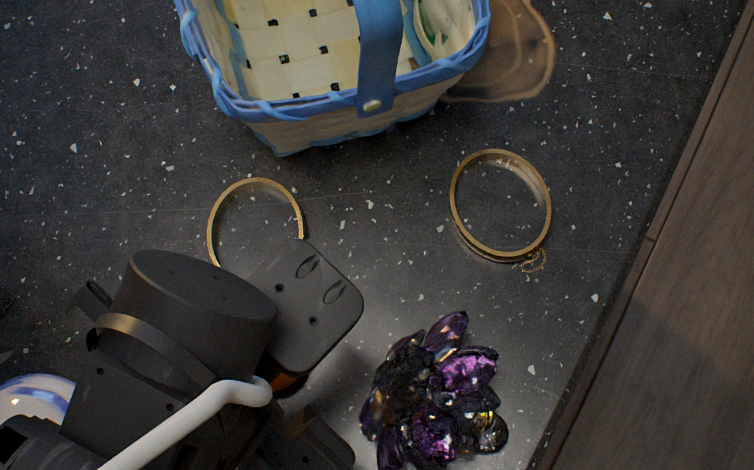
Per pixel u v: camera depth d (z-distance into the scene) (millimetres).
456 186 759
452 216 743
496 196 757
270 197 764
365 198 761
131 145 776
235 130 774
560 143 763
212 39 706
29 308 756
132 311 490
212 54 681
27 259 763
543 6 783
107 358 488
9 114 785
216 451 514
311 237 757
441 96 772
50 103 785
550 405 729
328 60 778
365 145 768
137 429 483
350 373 739
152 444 444
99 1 798
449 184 760
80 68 789
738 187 1682
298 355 560
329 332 563
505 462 723
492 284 746
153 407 481
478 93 772
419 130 769
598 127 764
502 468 722
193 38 656
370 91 637
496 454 724
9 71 791
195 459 504
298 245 568
